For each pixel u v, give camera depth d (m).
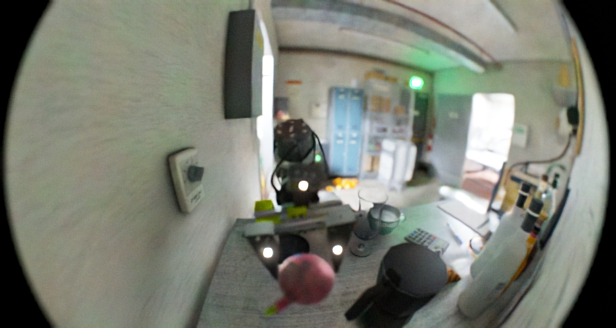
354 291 0.321
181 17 0.204
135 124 0.163
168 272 0.202
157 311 0.138
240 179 0.754
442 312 0.210
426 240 0.438
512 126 1.453
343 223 0.223
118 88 0.119
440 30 1.453
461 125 2.573
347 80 3.185
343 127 3.039
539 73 0.675
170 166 0.250
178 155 0.255
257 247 0.213
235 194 0.668
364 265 0.398
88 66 0.063
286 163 0.277
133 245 0.142
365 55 3.047
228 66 0.490
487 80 1.793
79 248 0.055
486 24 0.834
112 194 0.121
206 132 0.410
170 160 0.247
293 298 0.150
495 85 1.645
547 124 0.752
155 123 0.209
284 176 0.303
